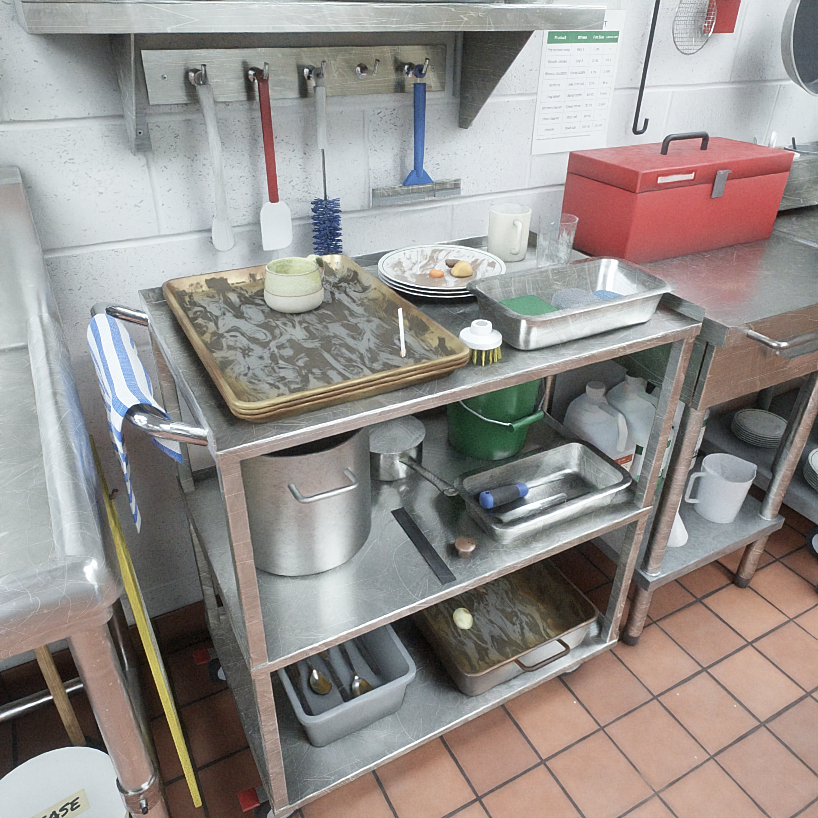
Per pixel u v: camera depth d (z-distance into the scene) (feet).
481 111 4.541
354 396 2.816
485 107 4.542
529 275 3.601
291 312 3.453
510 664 4.462
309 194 4.238
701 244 4.761
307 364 3.008
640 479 4.183
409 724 4.327
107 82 3.447
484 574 3.737
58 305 3.837
